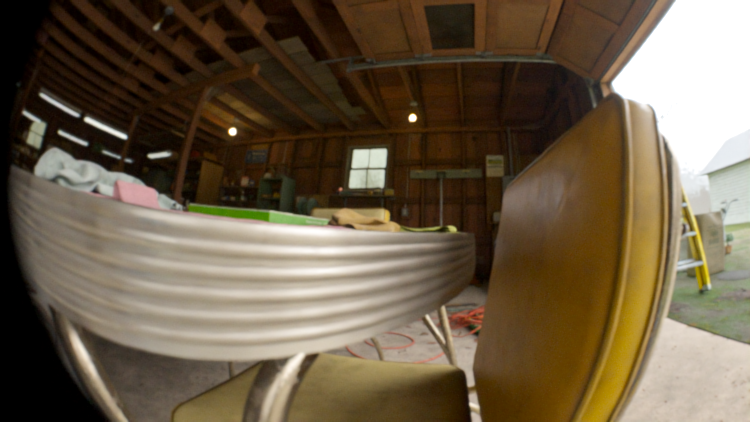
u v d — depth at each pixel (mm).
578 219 169
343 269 107
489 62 3387
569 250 171
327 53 3184
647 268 121
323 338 90
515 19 1782
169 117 3218
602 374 103
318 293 93
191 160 4073
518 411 144
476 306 2196
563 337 139
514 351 209
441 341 692
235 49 2865
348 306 103
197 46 1988
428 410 256
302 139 4482
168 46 1547
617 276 120
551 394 119
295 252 90
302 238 95
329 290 98
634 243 126
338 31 2896
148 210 52
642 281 119
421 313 149
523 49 2139
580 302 138
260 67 2525
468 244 265
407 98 3987
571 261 164
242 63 2313
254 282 76
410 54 2227
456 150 4284
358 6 1587
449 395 303
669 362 688
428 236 171
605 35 1578
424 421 226
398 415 236
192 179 4493
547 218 227
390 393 297
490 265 3766
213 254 66
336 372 343
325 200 4063
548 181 248
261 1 2302
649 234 127
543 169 277
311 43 3009
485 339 343
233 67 2403
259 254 79
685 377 521
